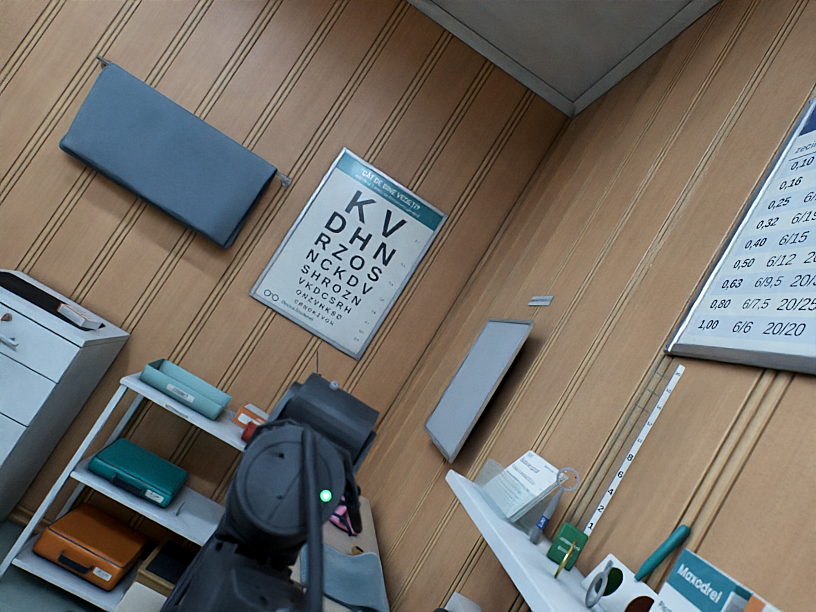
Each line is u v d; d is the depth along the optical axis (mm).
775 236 765
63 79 2243
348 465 391
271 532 311
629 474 765
